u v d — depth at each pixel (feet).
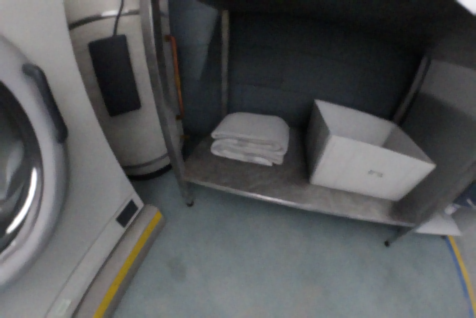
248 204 2.513
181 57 2.818
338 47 1.934
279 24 2.008
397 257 1.570
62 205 0.766
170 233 2.056
